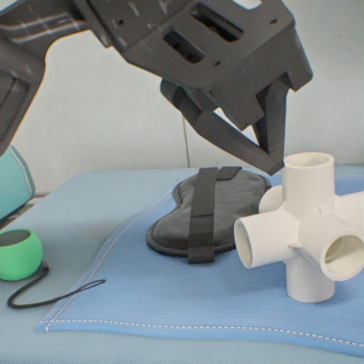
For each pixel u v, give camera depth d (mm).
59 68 690
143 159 715
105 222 550
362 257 336
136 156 715
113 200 603
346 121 634
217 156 689
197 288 410
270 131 300
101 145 720
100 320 383
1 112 234
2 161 630
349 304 369
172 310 385
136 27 242
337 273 339
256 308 376
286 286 399
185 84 208
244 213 498
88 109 704
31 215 589
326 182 343
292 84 214
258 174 602
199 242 456
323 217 343
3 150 241
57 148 738
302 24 602
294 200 349
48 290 437
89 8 231
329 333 342
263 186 561
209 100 262
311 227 341
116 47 245
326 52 608
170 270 441
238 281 413
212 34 220
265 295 390
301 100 636
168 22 244
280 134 304
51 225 558
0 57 220
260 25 208
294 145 660
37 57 231
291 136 656
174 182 624
